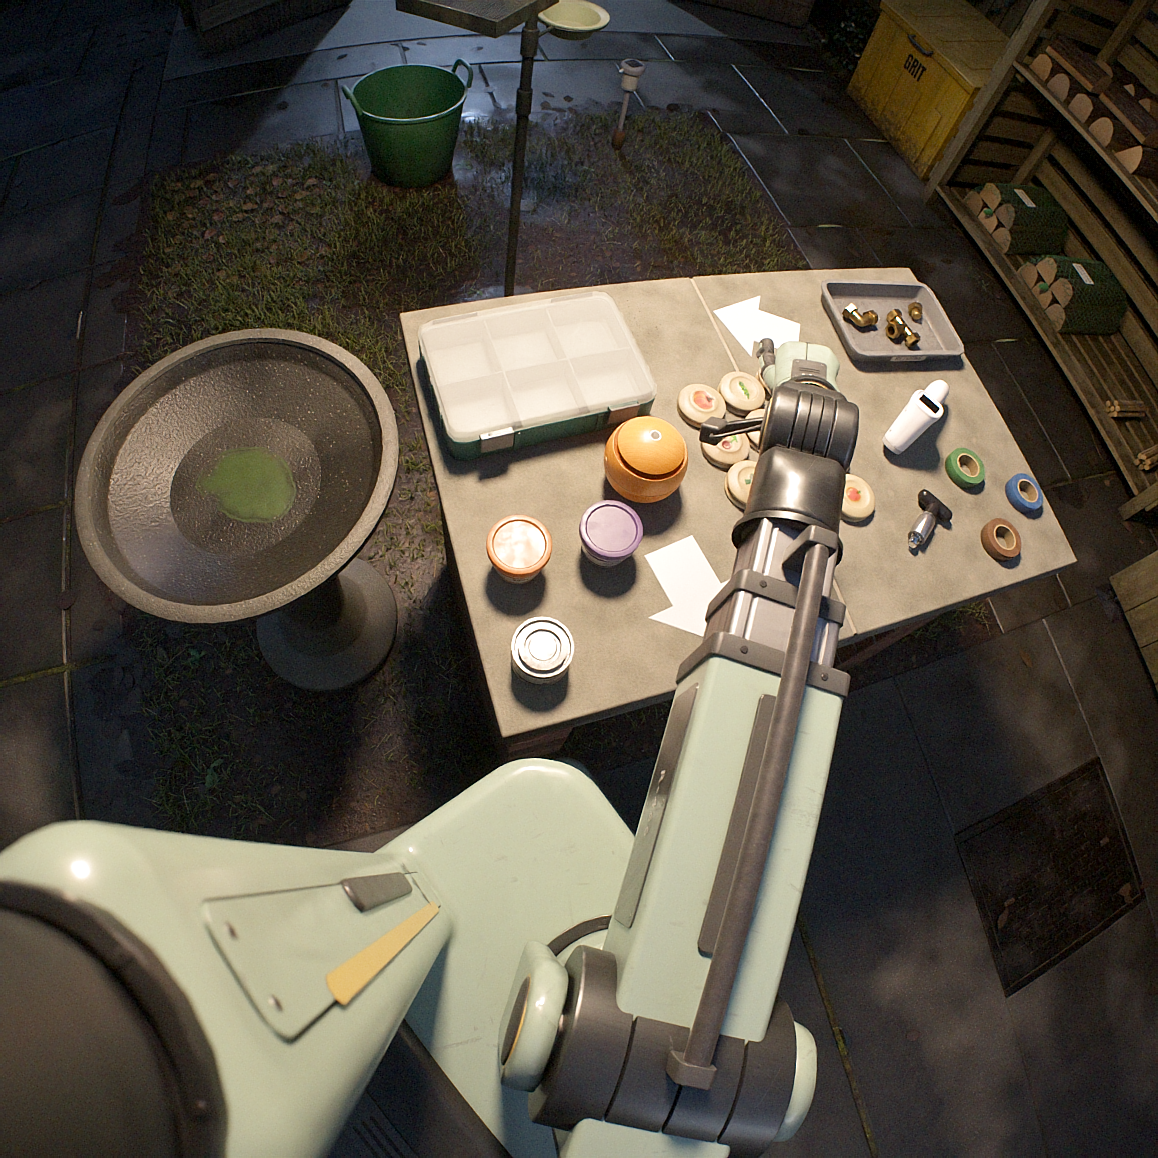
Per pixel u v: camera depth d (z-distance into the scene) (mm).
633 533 777
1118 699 1801
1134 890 1583
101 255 1844
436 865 519
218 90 2235
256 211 1990
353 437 975
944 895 1514
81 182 1962
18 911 81
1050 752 1699
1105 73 1685
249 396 989
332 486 958
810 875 1491
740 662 419
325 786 1408
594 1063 324
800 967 1409
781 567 463
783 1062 339
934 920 1488
